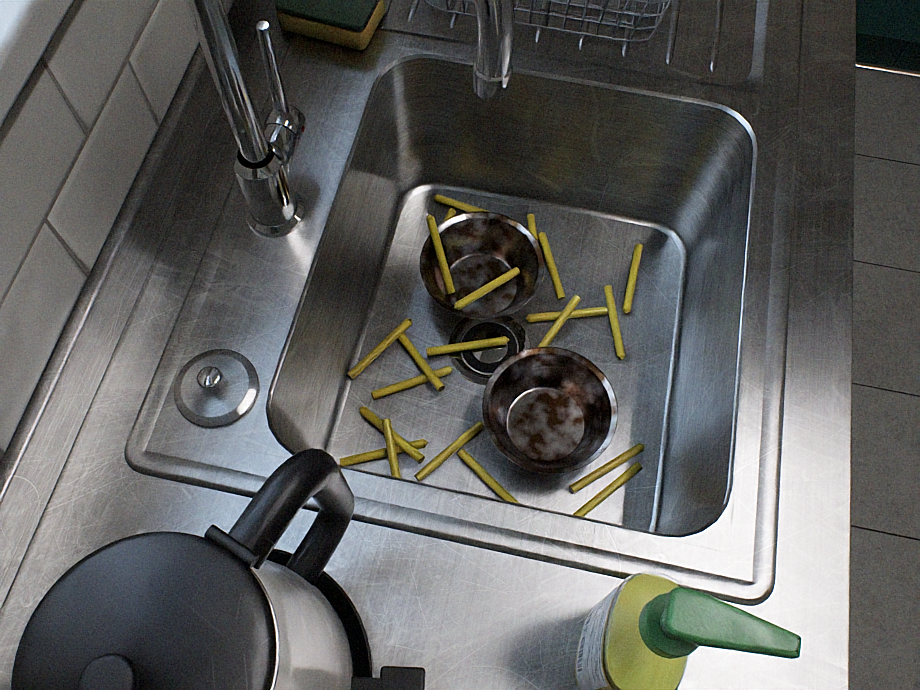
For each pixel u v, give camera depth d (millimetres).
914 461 1591
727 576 600
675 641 399
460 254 932
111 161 632
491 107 857
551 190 950
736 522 617
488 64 500
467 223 911
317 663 446
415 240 947
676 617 372
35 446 588
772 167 759
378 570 601
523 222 960
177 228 726
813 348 682
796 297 703
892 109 1969
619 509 815
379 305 910
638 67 818
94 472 630
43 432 594
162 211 708
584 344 893
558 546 606
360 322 890
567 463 804
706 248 865
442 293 901
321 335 762
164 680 359
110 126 621
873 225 1825
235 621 373
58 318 603
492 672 572
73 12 550
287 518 414
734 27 843
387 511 616
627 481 827
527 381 858
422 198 972
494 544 606
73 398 625
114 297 656
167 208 716
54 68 542
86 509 618
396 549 608
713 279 809
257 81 800
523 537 609
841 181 756
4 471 568
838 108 793
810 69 814
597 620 502
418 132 904
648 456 839
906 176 1884
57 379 600
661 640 399
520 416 854
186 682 360
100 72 594
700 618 371
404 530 613
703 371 771
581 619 588
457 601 592
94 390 654
